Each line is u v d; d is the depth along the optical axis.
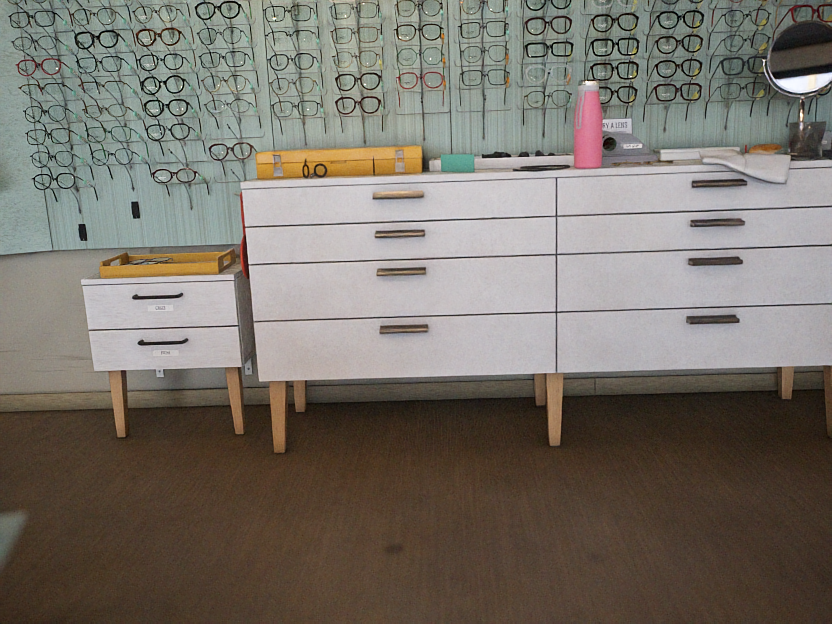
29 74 2.250
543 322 2.084
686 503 1.844
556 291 2.079
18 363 2.643
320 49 2.302
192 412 2.593
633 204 2.008
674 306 2.065
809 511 1.785
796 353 2.086
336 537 1.750
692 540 1.680
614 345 2.093
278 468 2.127
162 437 2.384
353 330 2.102
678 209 2.008
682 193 1.999
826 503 1.819
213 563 1.662
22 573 1.654
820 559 1.590
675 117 2.366
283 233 2.047
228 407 2.628
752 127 2.367
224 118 2.400
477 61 2.344
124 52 2.318
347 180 2.010
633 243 2.031
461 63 2.292
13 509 1.948
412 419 2.452
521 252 2.043
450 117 2.426
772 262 2.033
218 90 2.382
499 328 2.091
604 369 2.109
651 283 2.053
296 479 2.054
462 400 2.607
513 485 1.971
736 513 1.788
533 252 2.042
